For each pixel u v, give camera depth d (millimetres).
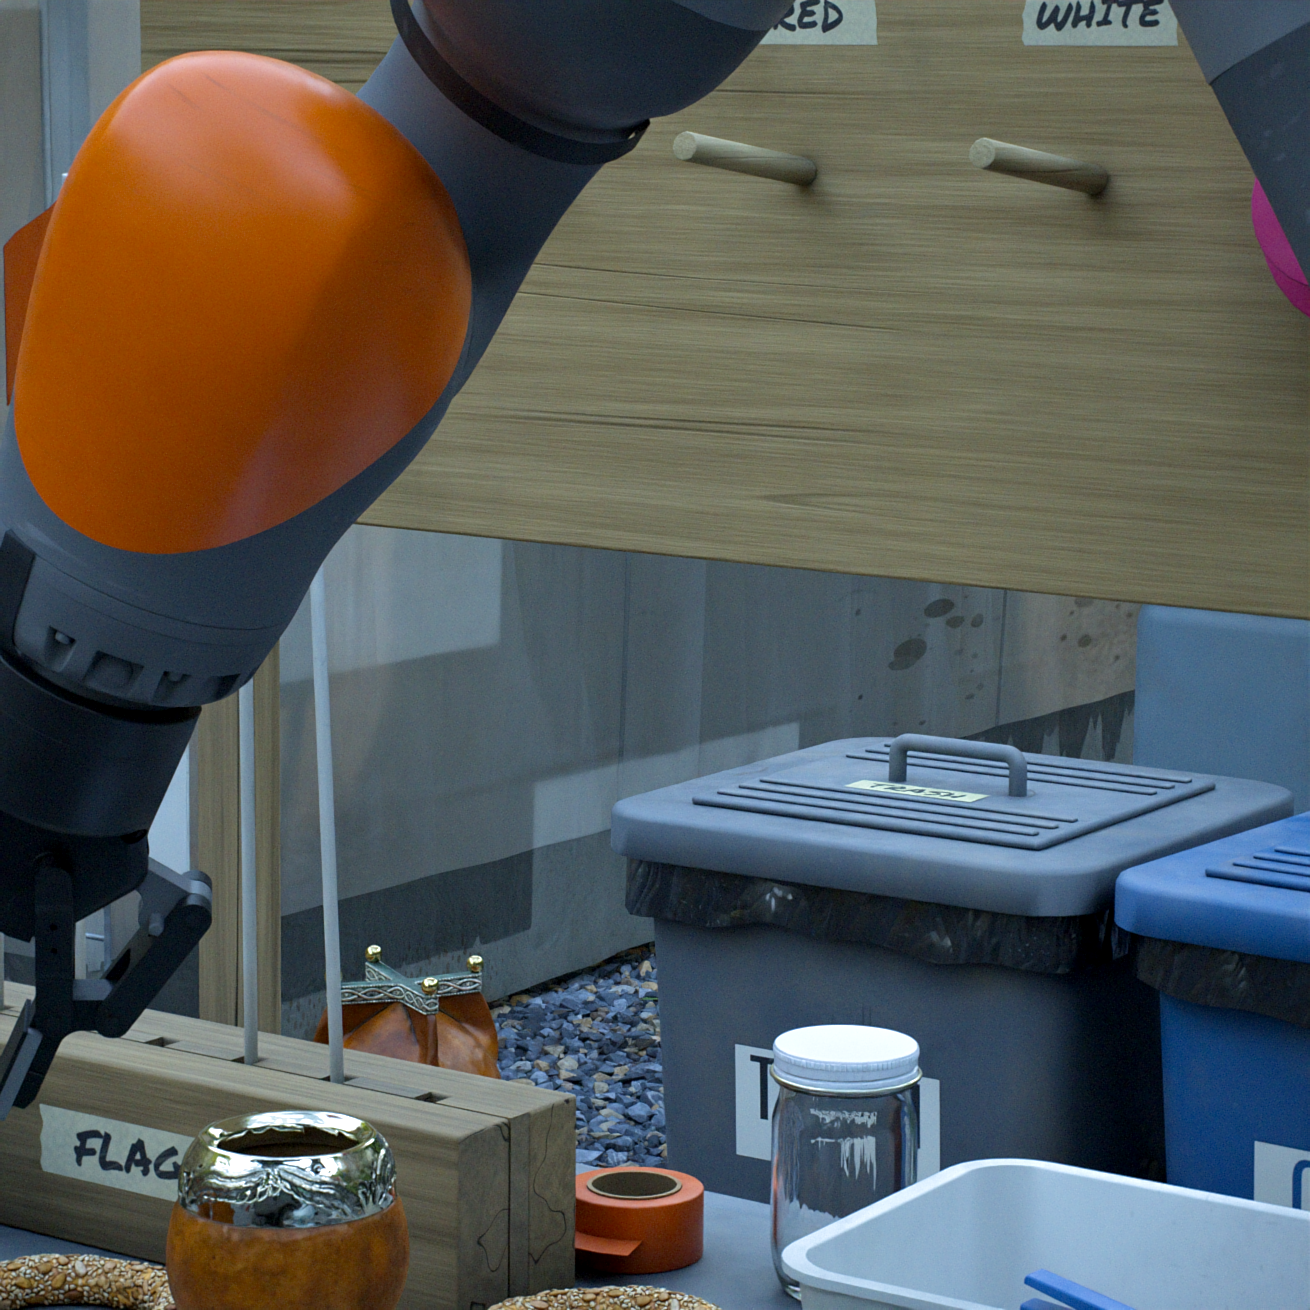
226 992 1863
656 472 1661
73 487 1153
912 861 3122
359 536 4685
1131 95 1505
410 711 4802
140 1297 1560
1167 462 1516
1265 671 3803
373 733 4748
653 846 3262
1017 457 1555
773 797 3291
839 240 1592
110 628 1169
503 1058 4816
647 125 1188
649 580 5178
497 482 1712
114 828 1222
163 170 1112
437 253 1141
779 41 1596
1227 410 1498
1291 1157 2992
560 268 1677
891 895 3137
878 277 1583
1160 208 1504
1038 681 6102
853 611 5611
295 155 1107
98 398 1137
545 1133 1574
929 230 1566
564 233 1673
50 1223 1667
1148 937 3022
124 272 1120
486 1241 1548
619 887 5223
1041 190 1533
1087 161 1520
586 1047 4870
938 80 1555
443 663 4846
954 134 1553
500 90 1167
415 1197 1543
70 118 4236
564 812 5095
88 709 1195
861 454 1598
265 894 1850
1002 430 1557
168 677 1184
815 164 1594
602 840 5172
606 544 1681
